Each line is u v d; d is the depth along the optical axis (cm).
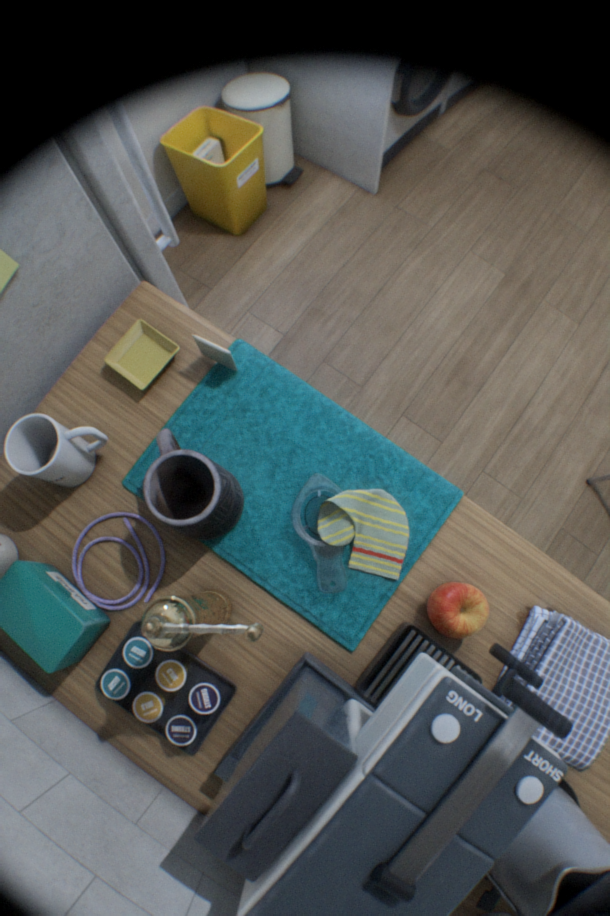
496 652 36.6
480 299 158.9
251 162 134.3
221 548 58.8
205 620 46.3
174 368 61.7
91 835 40.4
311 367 155.6
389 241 161.0
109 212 52.4
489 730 31.3
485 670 57.9
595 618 58.7
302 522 59.2
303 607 58.1
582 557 149.7
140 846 43.5
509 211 163.2
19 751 43.9
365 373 155.5
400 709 34.9
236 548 58.8
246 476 59.8
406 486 59.8
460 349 156.8
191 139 136.6
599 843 39.9
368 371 155.6
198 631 38.0
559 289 159.8
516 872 41.5
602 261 161.6
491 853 30.4
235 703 57.3
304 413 60.7
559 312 158.8
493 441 153.5
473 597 52.2
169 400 61.2
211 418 60.5
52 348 59.5
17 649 57.6
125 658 54.7
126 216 54.9
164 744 56.6
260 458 60.0
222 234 160.9
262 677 57.6
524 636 57.4
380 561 58.5
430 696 32.0
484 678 57.8
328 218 161.9
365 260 160.1
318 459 60.1
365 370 155.6
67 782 44.9
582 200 164.7
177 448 54.5
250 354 61.5
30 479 60.0
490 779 29.8
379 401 154.6
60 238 48.5
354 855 30.3
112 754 54.9
